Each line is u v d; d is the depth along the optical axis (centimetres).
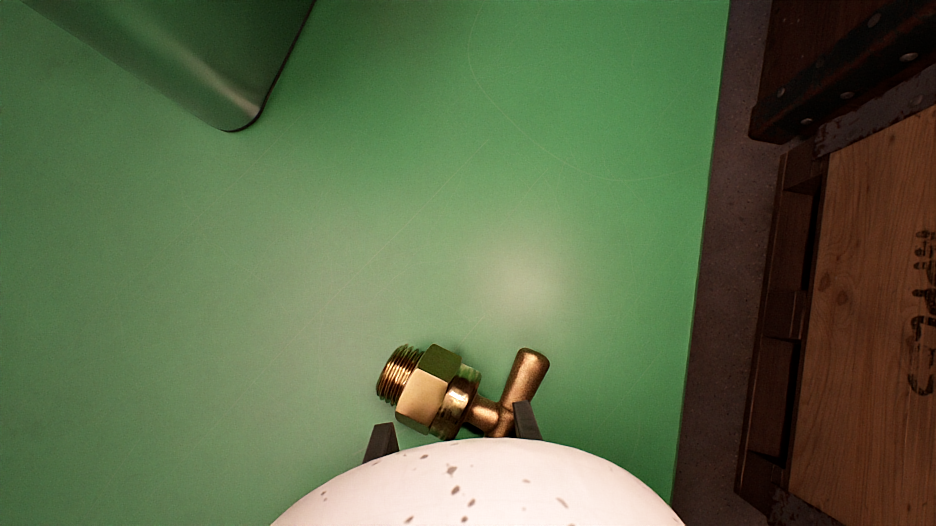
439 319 12.0
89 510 12.0
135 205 13.3
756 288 83.0
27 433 12.4
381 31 13.5
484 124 12.7
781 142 85.7
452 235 12.3
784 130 82.0
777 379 78.1
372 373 11.9
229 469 11.8
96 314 12.8
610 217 12.0
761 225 84.7
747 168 86.7
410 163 12.7
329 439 11.7
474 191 12.4
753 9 91.7
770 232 83.9
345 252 12.5
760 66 89.7
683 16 12.7
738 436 79.2
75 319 12.9
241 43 11.6
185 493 11.8
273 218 12.8
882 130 61.8
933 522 44.1
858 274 60.4
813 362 65.1
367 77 13.3
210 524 11.6
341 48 13.5
